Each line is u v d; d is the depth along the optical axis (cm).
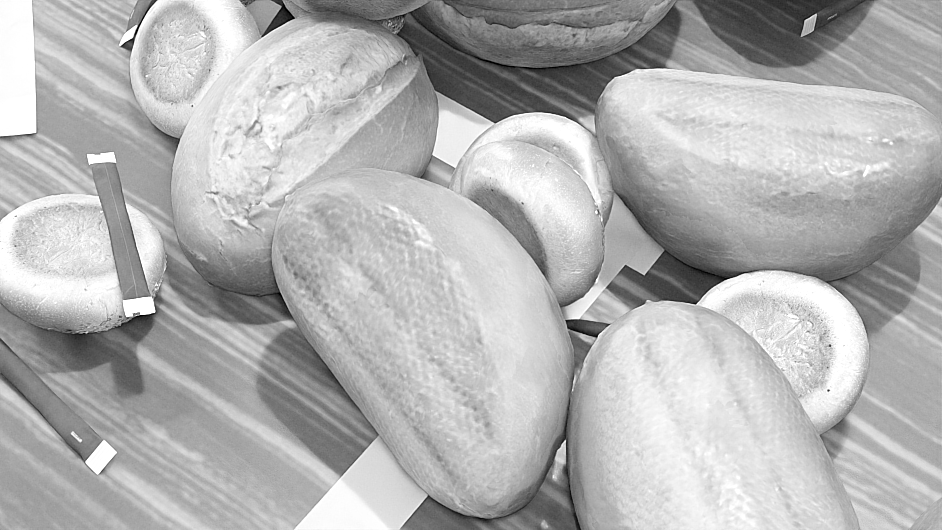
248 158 63.0
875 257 64.1
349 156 63.5
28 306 62.8
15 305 63.1
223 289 66.4
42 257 64.1
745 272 64.2
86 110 73.9
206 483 62.1
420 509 61.4
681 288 67.8
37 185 71.2
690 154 61.9
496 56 72.8
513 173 59.6
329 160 63.1
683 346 56.3
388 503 61.5
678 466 53.9
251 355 65.7
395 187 58.2
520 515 61.2
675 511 53.2
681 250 64.6
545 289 58.4
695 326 56.9
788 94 64.3
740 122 62.9
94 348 65.9
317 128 63.3
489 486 56.0
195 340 66.1
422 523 61.0
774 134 62.6
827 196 61.6
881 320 66.8
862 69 75.7
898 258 68.8
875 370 65.3
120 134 73.0
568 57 72.8
